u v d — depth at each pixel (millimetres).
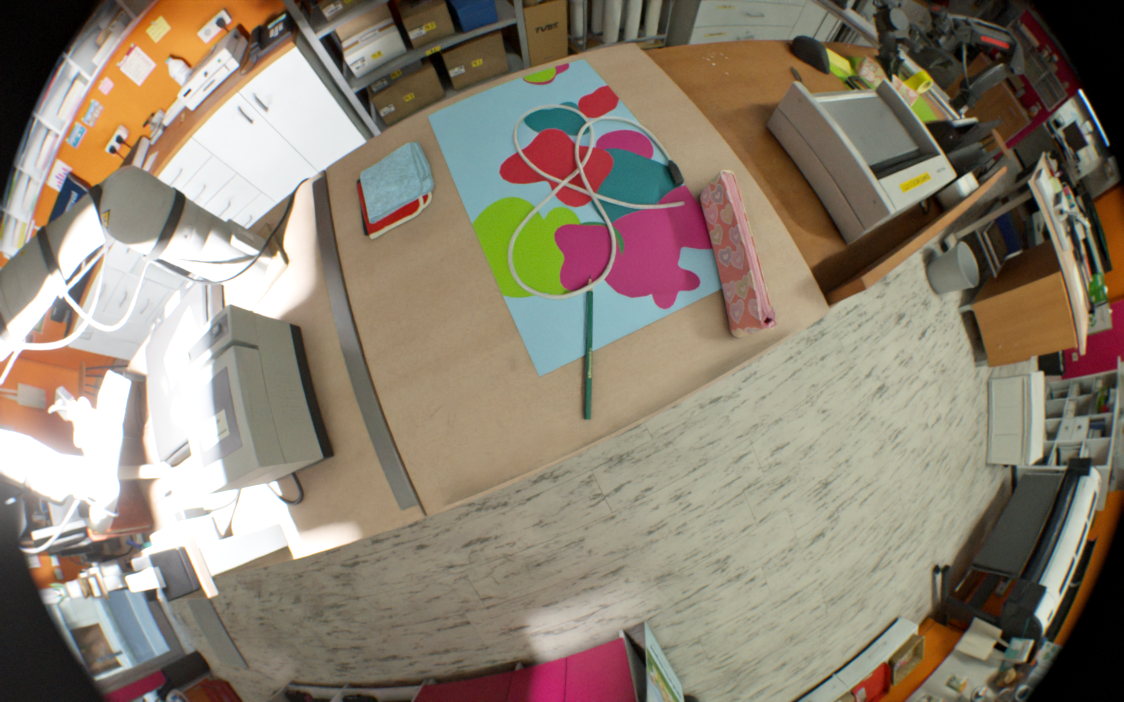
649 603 1213
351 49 1016
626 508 1287
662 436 1327
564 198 462
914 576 1109
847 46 581
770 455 1295
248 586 1222
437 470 412
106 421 218
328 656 1161
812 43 498
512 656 1182
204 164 839
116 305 877
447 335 438
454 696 967
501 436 417
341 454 417
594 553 1261
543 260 448
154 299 1121
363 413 423
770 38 1500
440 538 1284
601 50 517
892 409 1292
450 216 465
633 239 450
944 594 939
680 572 1232
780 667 1097
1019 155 1563
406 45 1168
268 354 352
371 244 464
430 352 435
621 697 766
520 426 418
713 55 550
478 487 407
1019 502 771
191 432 276
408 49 1160
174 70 530
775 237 447
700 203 458
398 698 1059
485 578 1252
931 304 1367
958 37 268
